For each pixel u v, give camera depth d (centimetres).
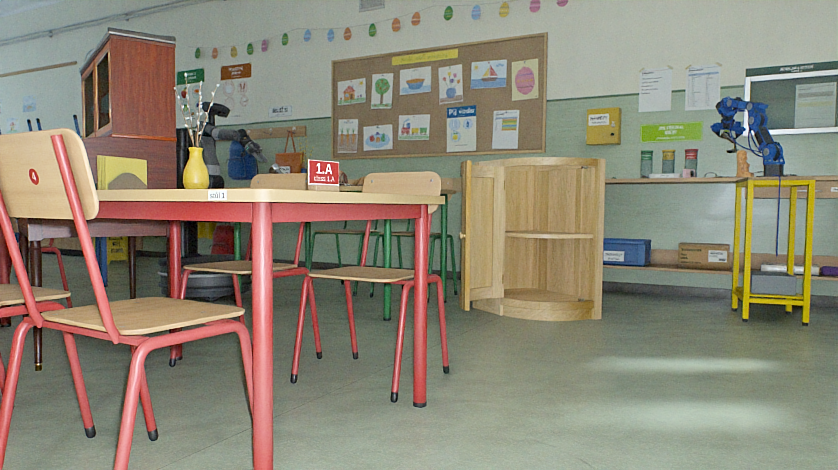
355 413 176.0
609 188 435.4
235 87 604.6
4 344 257.0
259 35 586.9
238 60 601.4
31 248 213.4
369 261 537.4
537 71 455.7
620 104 429.2
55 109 751.1
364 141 532.8
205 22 620.9
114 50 225.1
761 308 367.7
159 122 235.6
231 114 608.7
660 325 311.7
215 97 618.8
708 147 403.5
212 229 619.7
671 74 412.1
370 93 527.8
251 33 591.7
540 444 154.4
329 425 166.3
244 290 391.1
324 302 374.9
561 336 283.1
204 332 116.5
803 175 378.5
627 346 264.0
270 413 121.9
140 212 136.8
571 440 157.2
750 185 318.2
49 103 756.6
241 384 203.2
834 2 367.0
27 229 217.6
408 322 313.5
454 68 488.3
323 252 561.4
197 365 226.5
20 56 782.3
